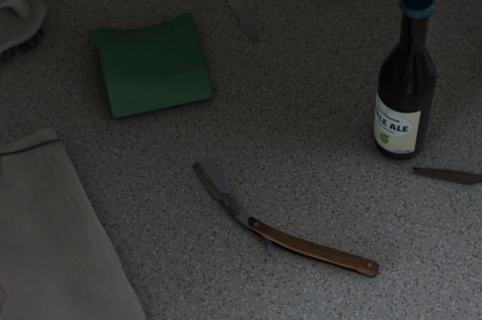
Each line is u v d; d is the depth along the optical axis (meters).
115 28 1.119
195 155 1.029
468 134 1.036
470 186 1.004
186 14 1.104
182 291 0.950
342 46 1.100
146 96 1.034
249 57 1.094
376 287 0.948
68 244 0.956
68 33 1.117
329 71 1.082
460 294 0.943
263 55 1.095
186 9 1.132
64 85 1.079
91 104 1.065
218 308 0.940
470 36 1.104
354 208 0.993
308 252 0.954
